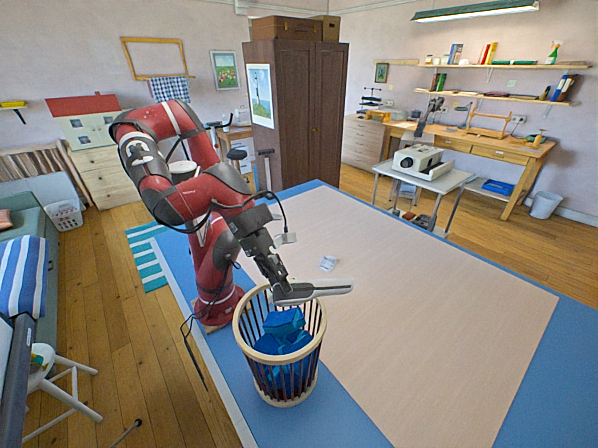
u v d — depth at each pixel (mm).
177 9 3329
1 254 1807
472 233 2872
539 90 2942
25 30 2622
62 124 2820
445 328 953
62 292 2178
